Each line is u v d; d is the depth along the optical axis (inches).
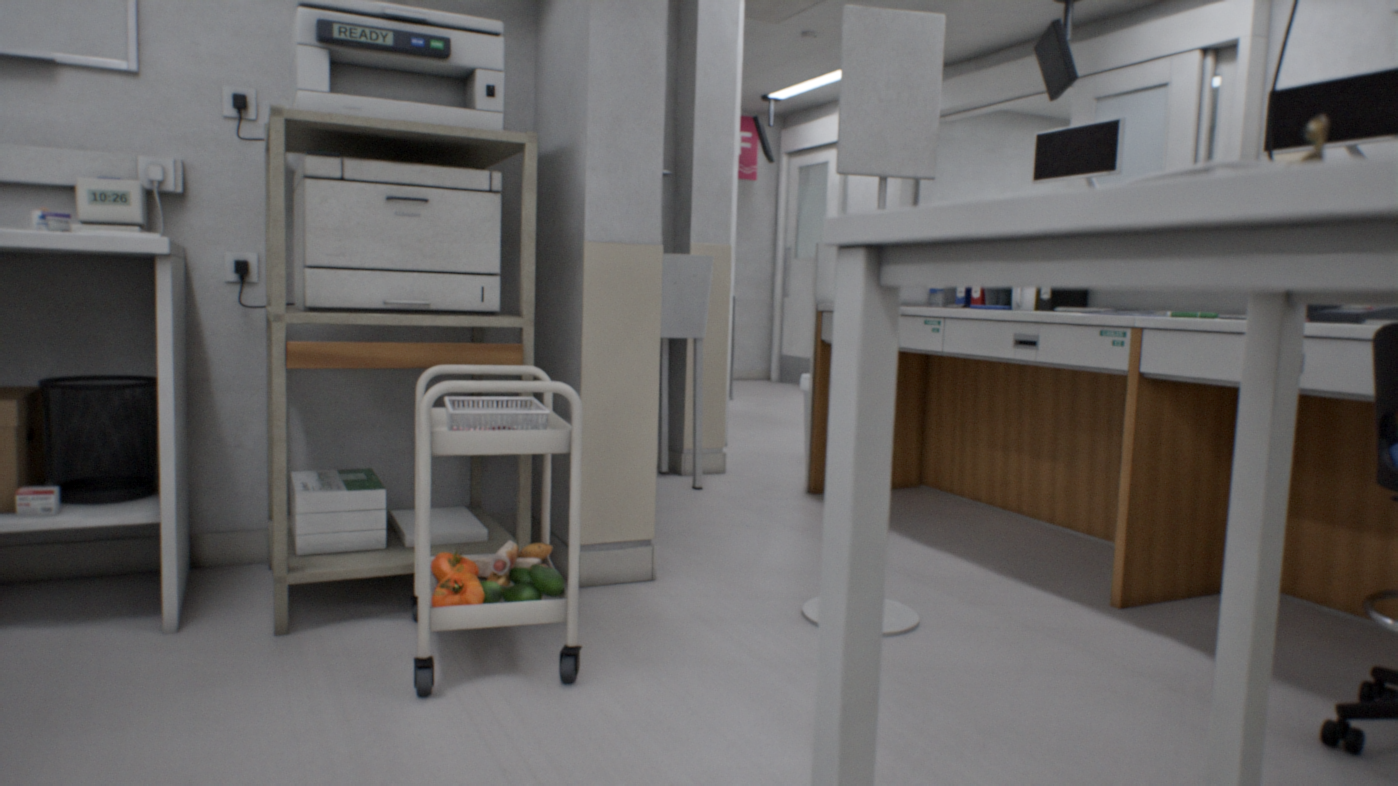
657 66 101.83
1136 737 71.96
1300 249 22.35
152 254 85.24
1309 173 20.98
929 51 91.41
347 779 61.88
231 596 96.87
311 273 86.71
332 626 89.39
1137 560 102.99
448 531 98.64
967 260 32.63
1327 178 20.63
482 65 92.87
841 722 38.63
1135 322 99.87
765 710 74.43
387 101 89.49
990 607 101.81
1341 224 21.51
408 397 114.13
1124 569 102.25
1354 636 96.56
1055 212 27.54
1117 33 220.52
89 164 96.39
